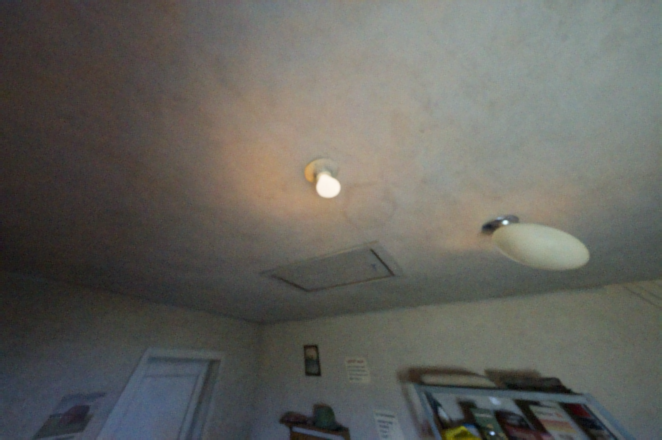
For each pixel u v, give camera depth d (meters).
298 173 0.509
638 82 0.336
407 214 0.639
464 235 0.734
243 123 0.405
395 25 0.285
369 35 0.294
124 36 0.300
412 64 0.321
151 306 1.548
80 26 0.291
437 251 0.840
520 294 1.288
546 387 0.913
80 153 0.471
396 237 0.754
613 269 0.958
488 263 0.927
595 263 0.907
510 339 1.190
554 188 0.536
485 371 1.157
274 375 1.853
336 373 1.579
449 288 1.231
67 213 0.666
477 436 0.964
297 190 0.559
